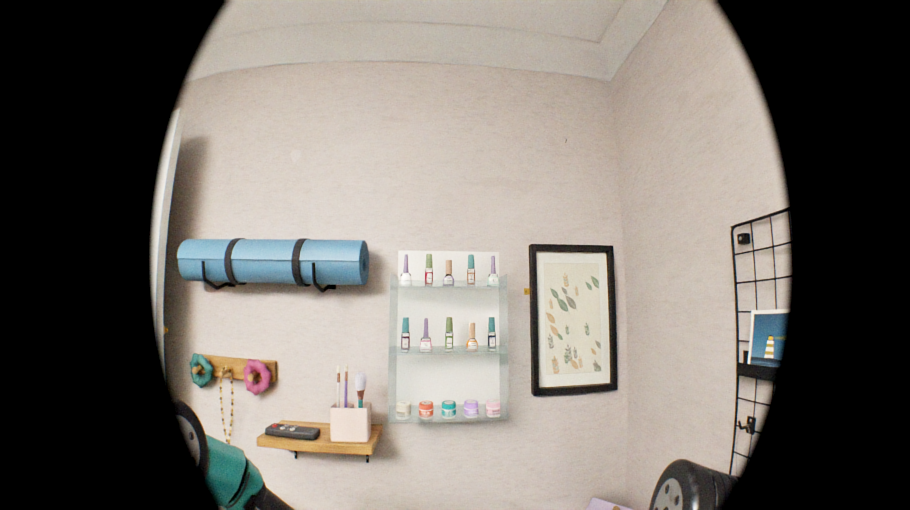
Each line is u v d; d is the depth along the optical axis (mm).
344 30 924
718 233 602
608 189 1012
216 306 850
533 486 888
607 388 911
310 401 853
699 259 660
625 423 935
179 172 876
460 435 885
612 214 1004
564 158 1008
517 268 953
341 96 957
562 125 1020
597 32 947
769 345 434
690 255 690
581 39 978
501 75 1018
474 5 871
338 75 964
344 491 835
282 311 871
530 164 994
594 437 921
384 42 964
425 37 966
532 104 1017
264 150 915
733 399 538
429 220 943
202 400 813
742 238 517
